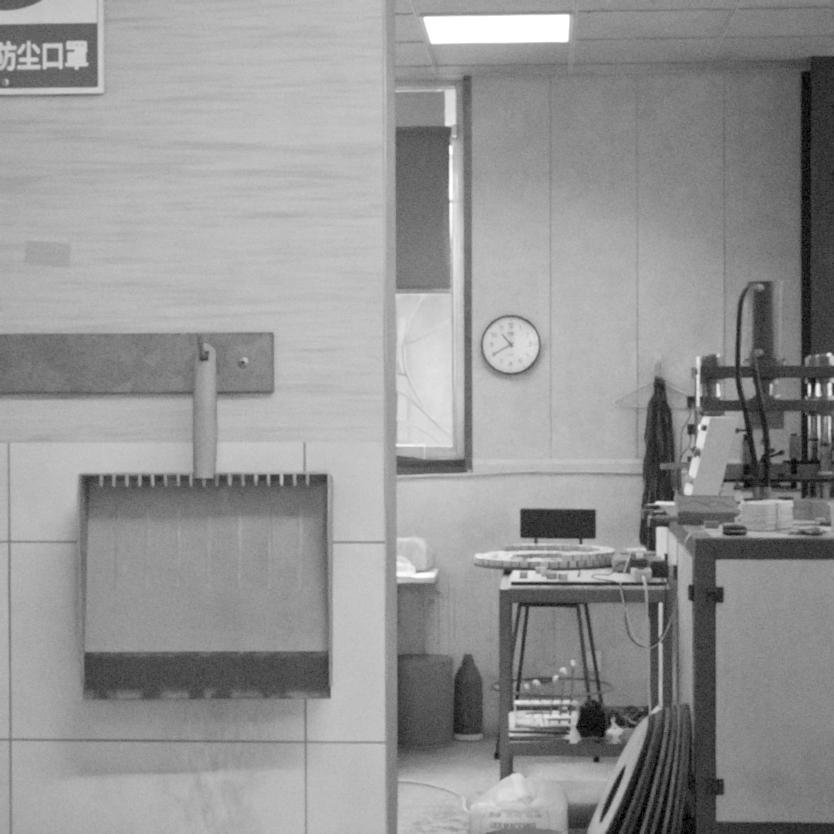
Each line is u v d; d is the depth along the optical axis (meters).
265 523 1.967
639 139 9.003
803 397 8.956
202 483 1.930
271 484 1.973
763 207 8.972
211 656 1.943
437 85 9.186
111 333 2.000
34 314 2.012
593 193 9.019
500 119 9.042
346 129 1.989
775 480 7.596
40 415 2.013
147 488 1.976
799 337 8.968
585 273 9.026
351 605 1.995
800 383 8.971
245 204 1.997
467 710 8.946
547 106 9.028
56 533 2.013
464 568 9.078
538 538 8.851
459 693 8.959
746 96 8.970
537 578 7.149
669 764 6.227
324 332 1.993
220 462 2.002
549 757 8.551
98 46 2.000
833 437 8.608
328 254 1.992
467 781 8.024
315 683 1.941
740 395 7.437
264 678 1.942
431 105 9.220
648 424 8.931
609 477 9.031
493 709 9.077
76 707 2.014
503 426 9.058
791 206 8.964
